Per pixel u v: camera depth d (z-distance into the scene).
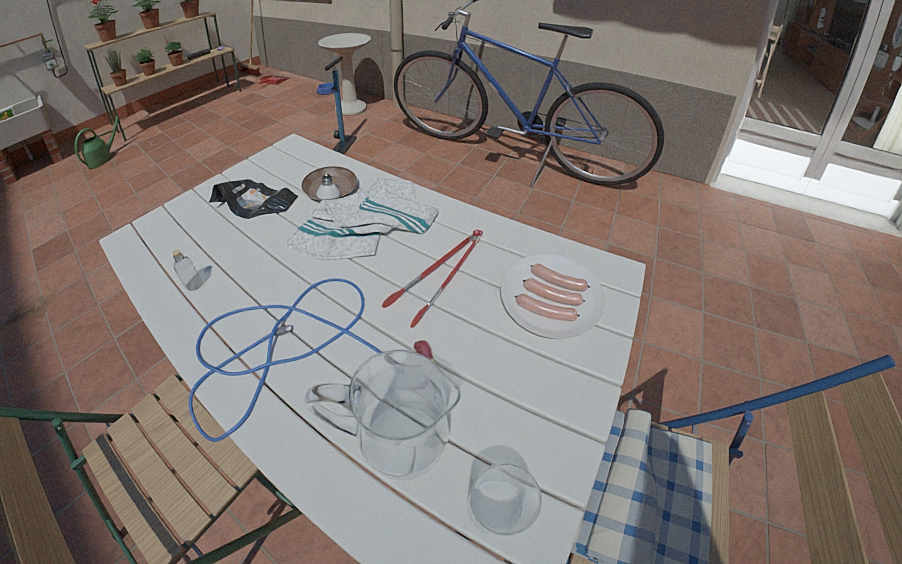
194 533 0.370
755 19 1.446
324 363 0.509
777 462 0.568
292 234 0.787
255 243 0.777
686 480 0.404
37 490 0.282
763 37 1.469
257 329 0.561
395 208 0.831
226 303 0.607
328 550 0.570
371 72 3.219
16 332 0.996
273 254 0.736
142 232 0.765
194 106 3.202
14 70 2.105
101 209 1.818
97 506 0.465
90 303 1.220
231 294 0.628
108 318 1.171
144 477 0.440
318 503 0.312
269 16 3.827
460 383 0.474
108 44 2.517
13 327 1.013
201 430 0.397
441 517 0.297
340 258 0.725
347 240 0.761
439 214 0.850
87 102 2.685
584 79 2.161
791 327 0.942
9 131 1.897
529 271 0.663
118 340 1.089
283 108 3.109
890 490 0.169
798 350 0.851
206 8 3.514
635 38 1.892
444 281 0.642
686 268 1.350
